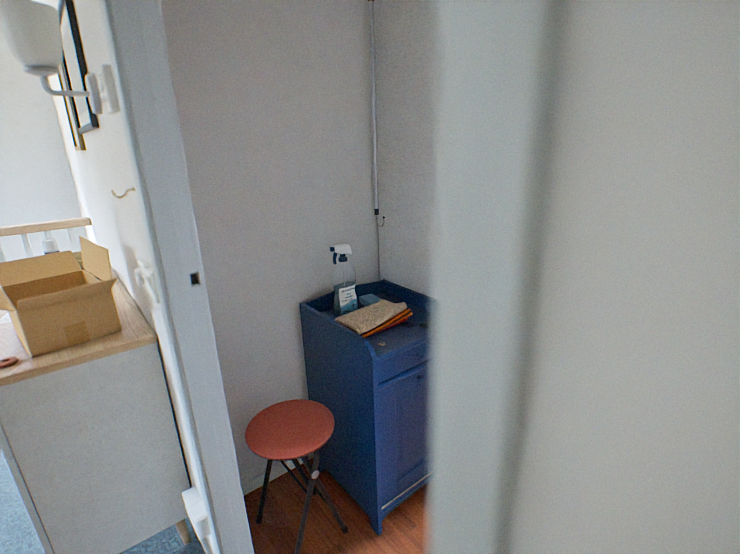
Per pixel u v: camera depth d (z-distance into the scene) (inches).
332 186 62.52
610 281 6.11
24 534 58.31
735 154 4.67
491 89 6.41
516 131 6.25
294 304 63.12
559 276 6.74
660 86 5.08
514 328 7.11
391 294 68.85
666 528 6.25
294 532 58.49
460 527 9.56
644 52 5.13
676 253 5.36
